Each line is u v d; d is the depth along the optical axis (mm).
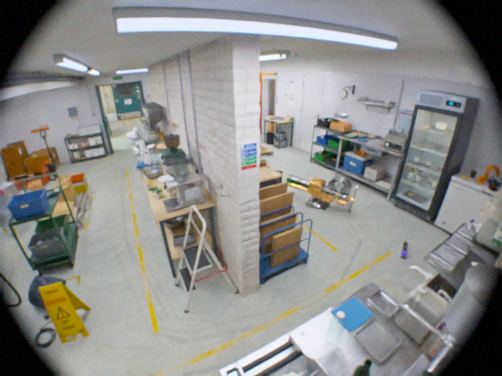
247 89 1528
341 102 5055
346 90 4536
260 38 1553
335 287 2433
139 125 10600
